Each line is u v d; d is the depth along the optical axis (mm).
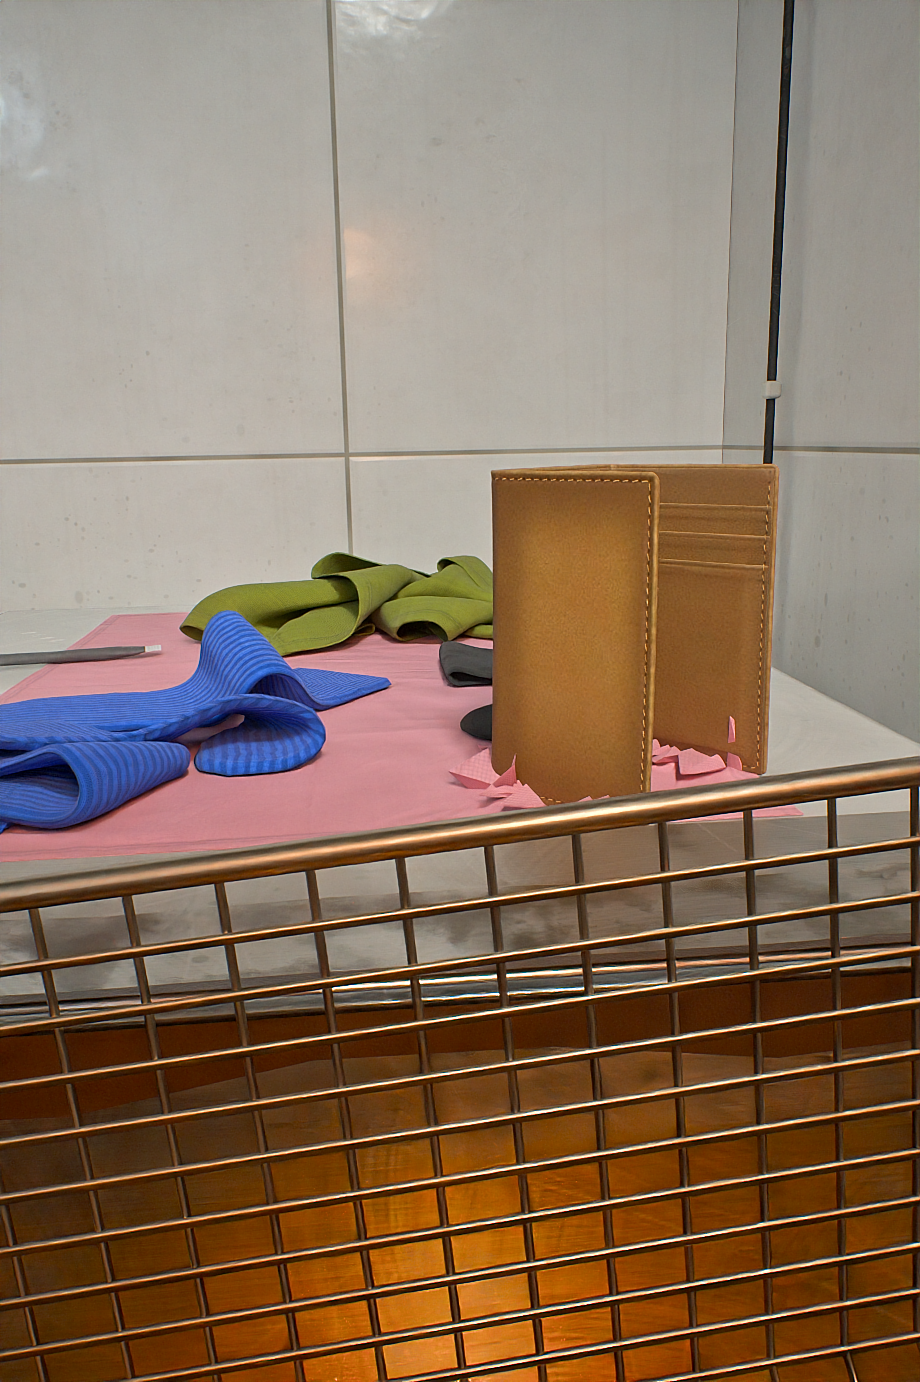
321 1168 188
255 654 469
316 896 145
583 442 860
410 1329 162
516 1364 164
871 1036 194
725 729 388
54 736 376
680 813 146
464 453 852
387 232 810
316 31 775
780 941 199
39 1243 151
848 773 148
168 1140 151
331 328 821
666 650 399
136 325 805
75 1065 178
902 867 231
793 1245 203
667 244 833
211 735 454
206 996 146
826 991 191
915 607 587
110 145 777
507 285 827
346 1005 182
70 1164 183
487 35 787
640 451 867
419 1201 192
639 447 866
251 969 192
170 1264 189
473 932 205
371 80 786
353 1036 149
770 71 748
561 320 837
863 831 252
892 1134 200
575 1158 157
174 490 835
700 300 845
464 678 537
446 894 222
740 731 385
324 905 218
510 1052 153
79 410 814
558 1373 203
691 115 815
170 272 800
